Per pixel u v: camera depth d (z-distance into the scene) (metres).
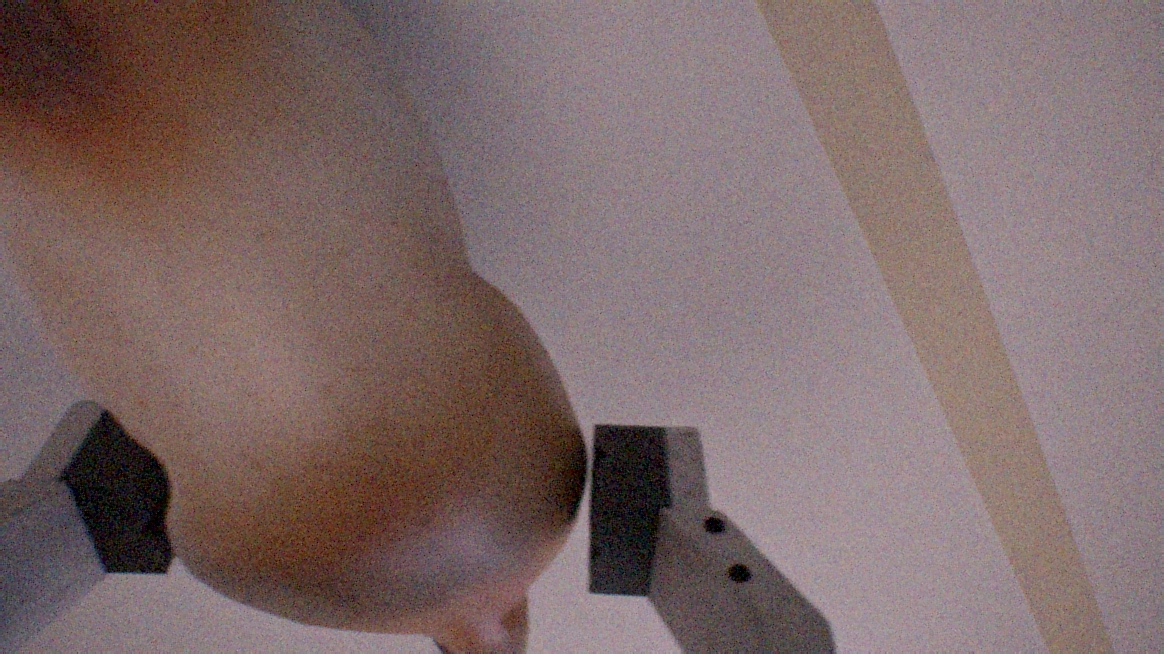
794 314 0.270
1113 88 0.280
